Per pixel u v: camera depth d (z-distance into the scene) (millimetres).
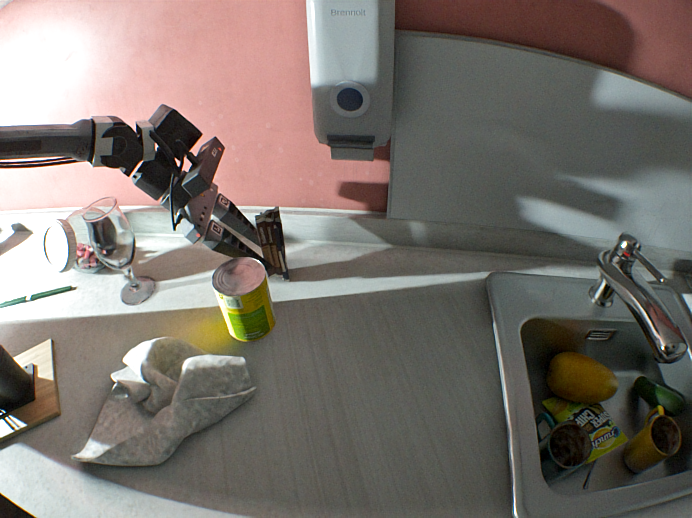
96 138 376
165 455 401
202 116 579
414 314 589
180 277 661
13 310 600
